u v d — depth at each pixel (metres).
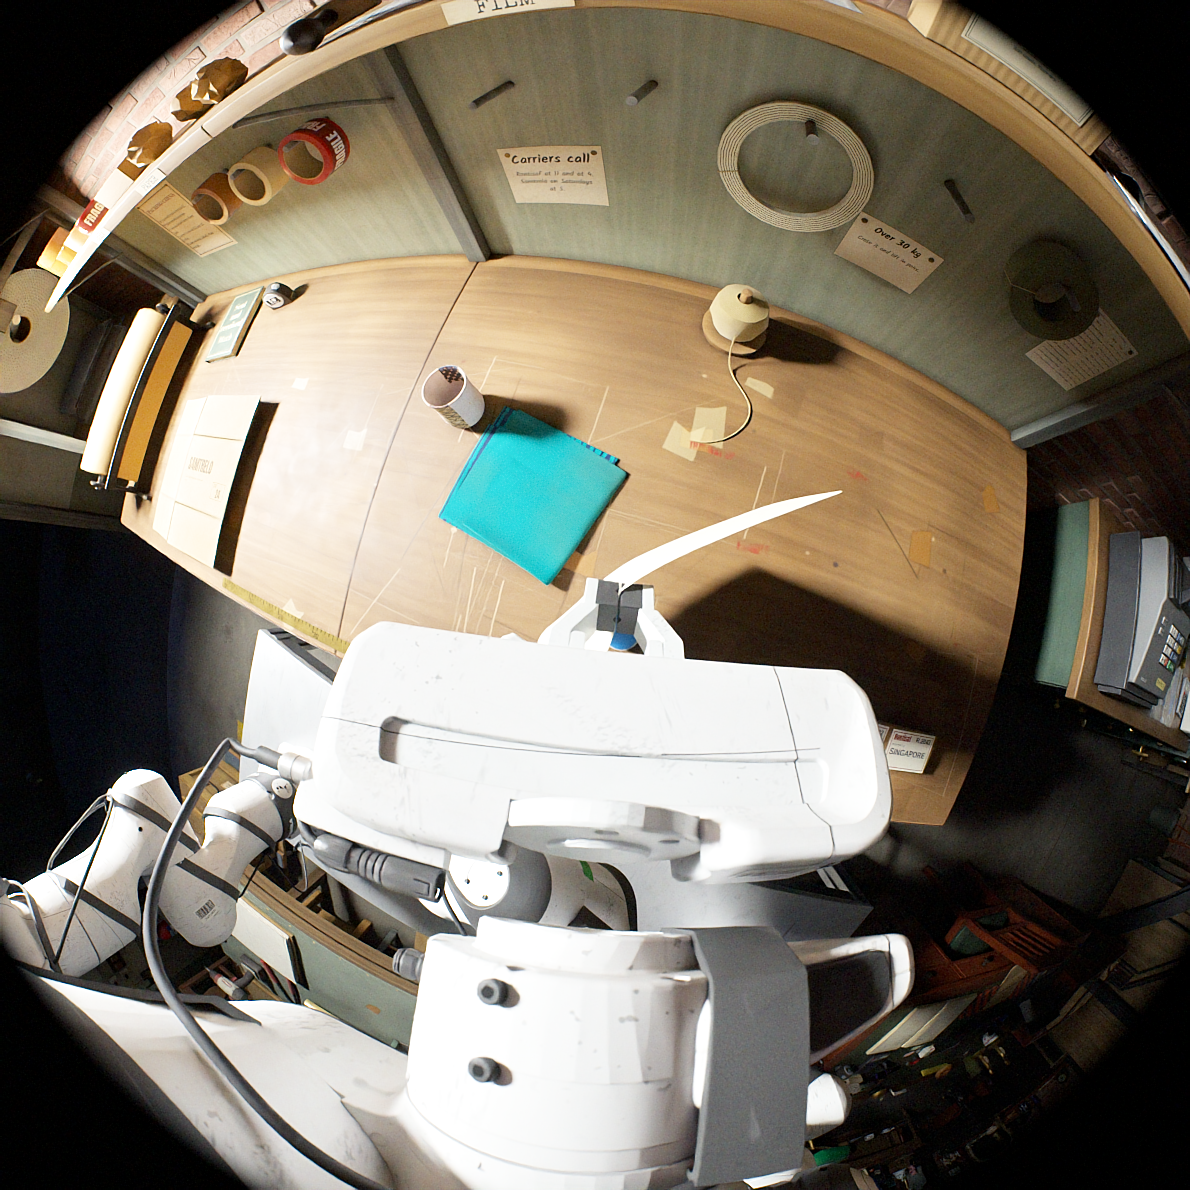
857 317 0.466
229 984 0.583
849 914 0.501
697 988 0.053
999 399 0.435
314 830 0.576
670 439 0.543
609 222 0.449
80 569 1.911
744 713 0.125
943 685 0.503
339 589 0.586
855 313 0.460
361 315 0.591
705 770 0.113
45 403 0.460
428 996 0.055
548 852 0.123
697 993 0.053
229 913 0.268
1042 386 0.337
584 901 0.261
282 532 0.599
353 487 0.585
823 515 0.525
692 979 0.055
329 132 0.217
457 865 0.263
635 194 0.382
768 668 0.140
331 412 0.591
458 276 0.574
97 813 1.999
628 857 0.105
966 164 0.132
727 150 0.249
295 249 0.526
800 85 0.146
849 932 0.499
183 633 1.666
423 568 0.571
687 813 0.101
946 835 1.305
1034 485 0.616
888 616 0.515
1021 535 0.486
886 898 1.221
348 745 0.105
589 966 0.062
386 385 0.581
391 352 0.582
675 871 0.116
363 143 0.281
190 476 0.590
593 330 0.553
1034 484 0.613
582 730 0.118
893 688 0.513
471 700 0.122
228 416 0.580
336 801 0.093
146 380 0.516
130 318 0.633
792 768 0.114
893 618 0.514
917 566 0.510
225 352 0.606
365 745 0.106
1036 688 0.819
